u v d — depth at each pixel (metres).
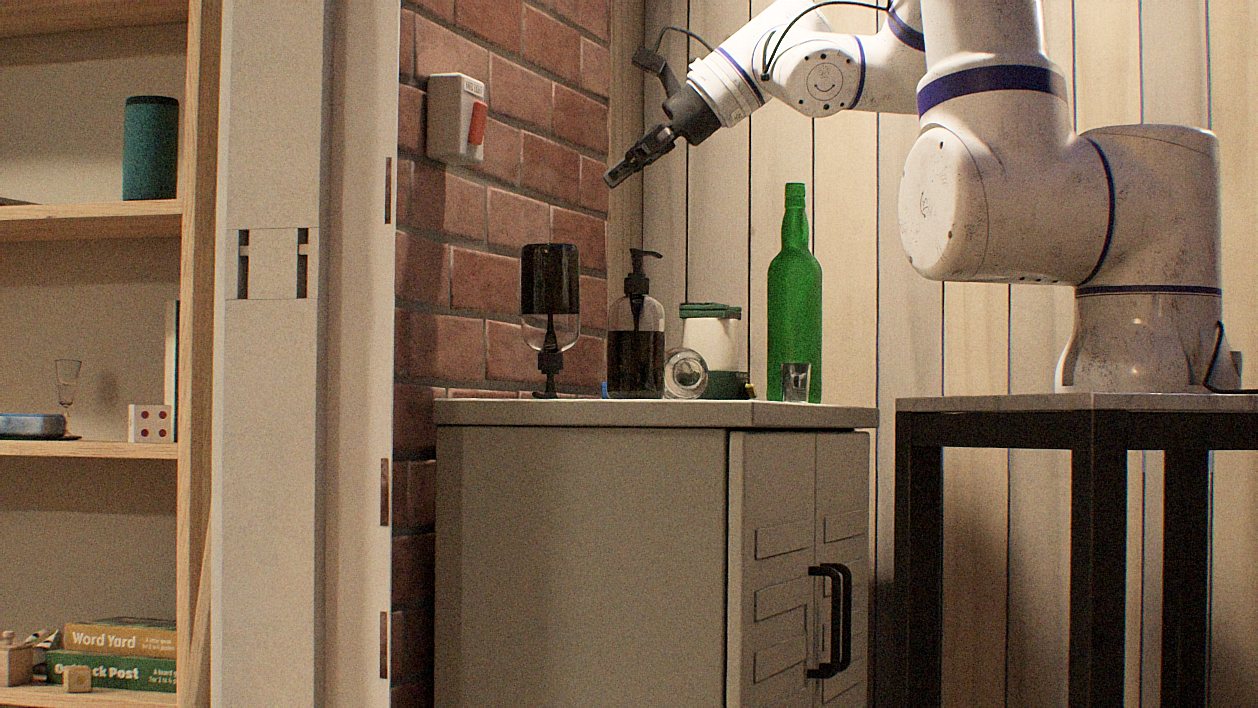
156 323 3.024
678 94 2.772
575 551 2.349
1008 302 3.065
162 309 3.022
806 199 3.165
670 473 2.318
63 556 3.059
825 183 3.157
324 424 2.343
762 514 2.372
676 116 2.756
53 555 3.065
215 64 2.718
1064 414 1.961
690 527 2.309
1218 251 2.141
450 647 2.391
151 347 3.025
